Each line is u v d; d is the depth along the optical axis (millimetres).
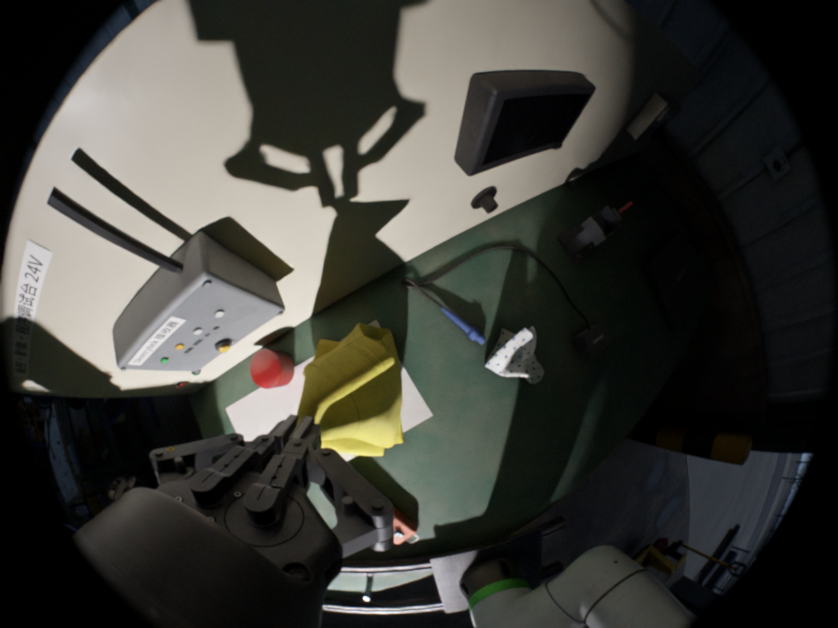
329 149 167
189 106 67
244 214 169
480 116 178
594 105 256
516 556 327
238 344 369
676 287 487
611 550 182
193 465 71
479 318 480
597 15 86
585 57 151
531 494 398
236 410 417
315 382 179
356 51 99
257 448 97
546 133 232
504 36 118
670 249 515
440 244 512
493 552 333
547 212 544
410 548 364
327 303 459
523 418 438
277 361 391
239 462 76
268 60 76
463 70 146
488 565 312
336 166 188
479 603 220
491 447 424
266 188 162
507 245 518
